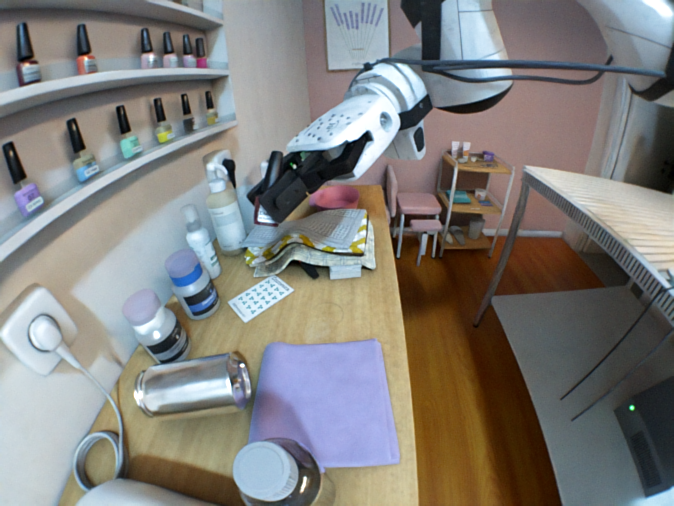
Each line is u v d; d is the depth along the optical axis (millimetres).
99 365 244
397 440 215
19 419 107
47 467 115
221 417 237
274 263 456
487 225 2040
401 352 304
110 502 89
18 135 121
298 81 1279
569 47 1076
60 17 113
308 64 1441
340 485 182
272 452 93
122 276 306
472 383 1045
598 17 99
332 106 1607
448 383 1065
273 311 371
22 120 121
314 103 1600
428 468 763
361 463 193
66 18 122
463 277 1667
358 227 469
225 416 238
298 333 337
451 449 811
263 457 90
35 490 85
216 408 210
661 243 357
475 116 1540
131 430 205
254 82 730
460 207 1662
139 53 264
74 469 133
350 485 181
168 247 417
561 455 528
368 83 261
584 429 568
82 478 133
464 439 836
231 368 227
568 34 1019
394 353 304
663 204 582
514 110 1461
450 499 646
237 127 659
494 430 839
